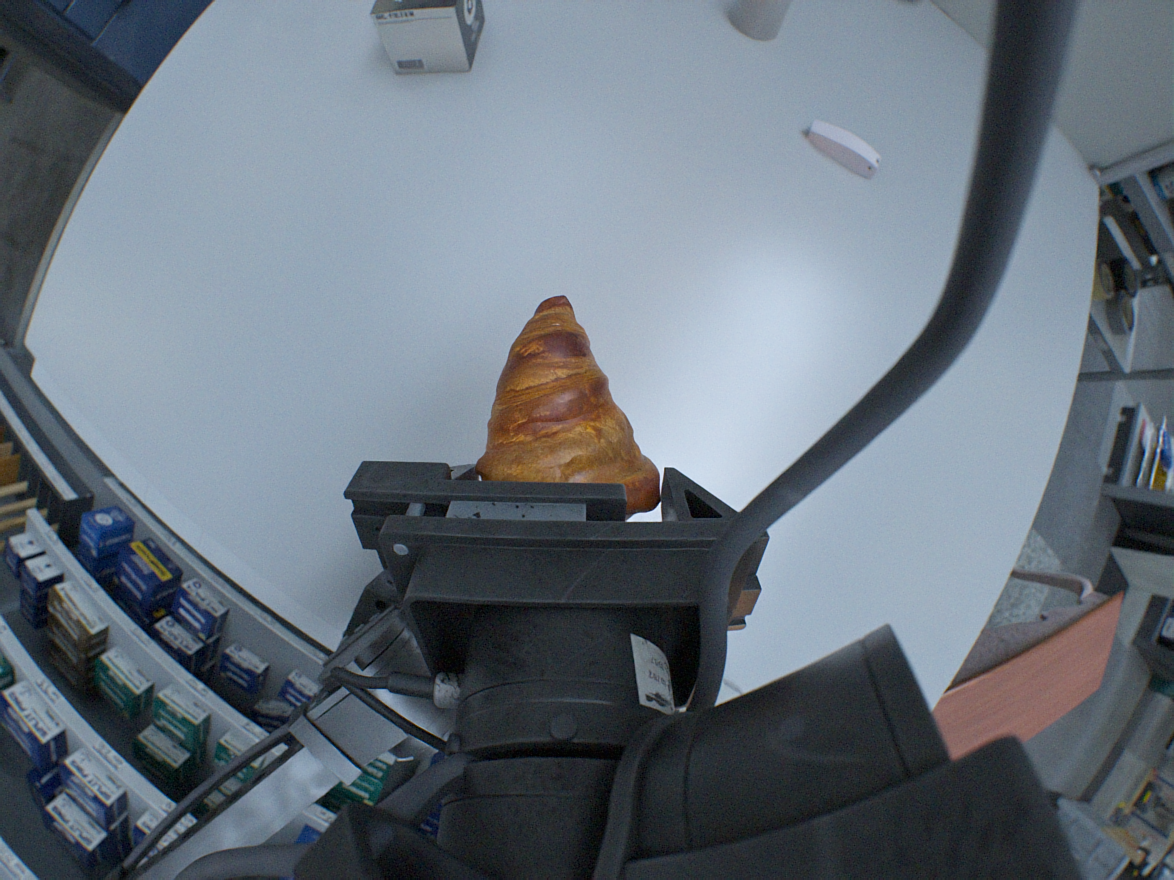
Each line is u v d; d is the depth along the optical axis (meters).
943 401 0.438
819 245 0.419
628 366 0.418
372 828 0.053
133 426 0.392
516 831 0.067
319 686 1.038
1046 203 0.432
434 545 0.123
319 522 0.412
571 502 0.137
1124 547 1.361
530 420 0.172
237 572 0.413
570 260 0.409
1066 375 0.449
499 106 0.394
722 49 0.399
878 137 0.414
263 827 0.192
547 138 0.399
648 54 0.396
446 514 0.143
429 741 0.125
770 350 0.423
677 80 0.400
